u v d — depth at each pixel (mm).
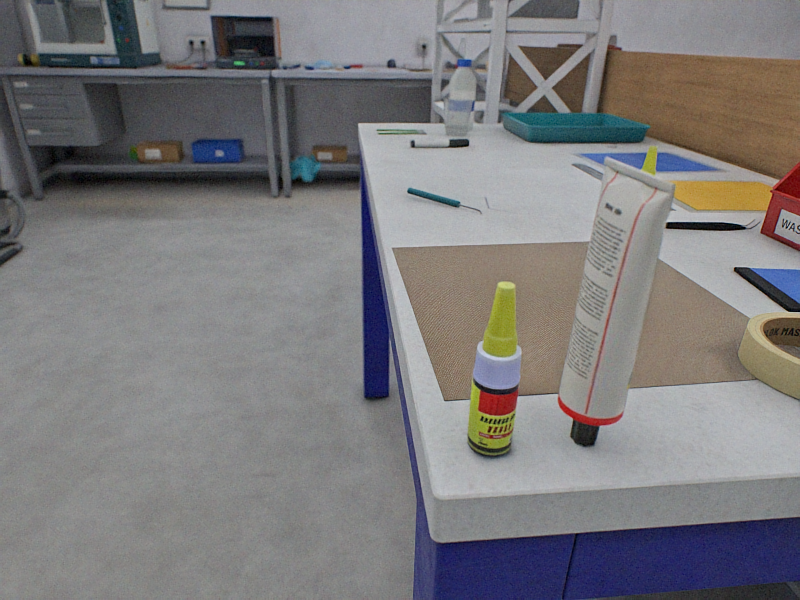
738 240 684
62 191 4212
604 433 343
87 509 1415
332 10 4233
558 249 641
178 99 4397
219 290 2636
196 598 1197
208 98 4417
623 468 315
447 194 862
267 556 1296
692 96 1258
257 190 4338
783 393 386
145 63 3827
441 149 1209
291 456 1605
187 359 2073
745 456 326
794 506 325
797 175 680
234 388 1909
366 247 1618
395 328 505
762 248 659
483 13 1889
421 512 382
